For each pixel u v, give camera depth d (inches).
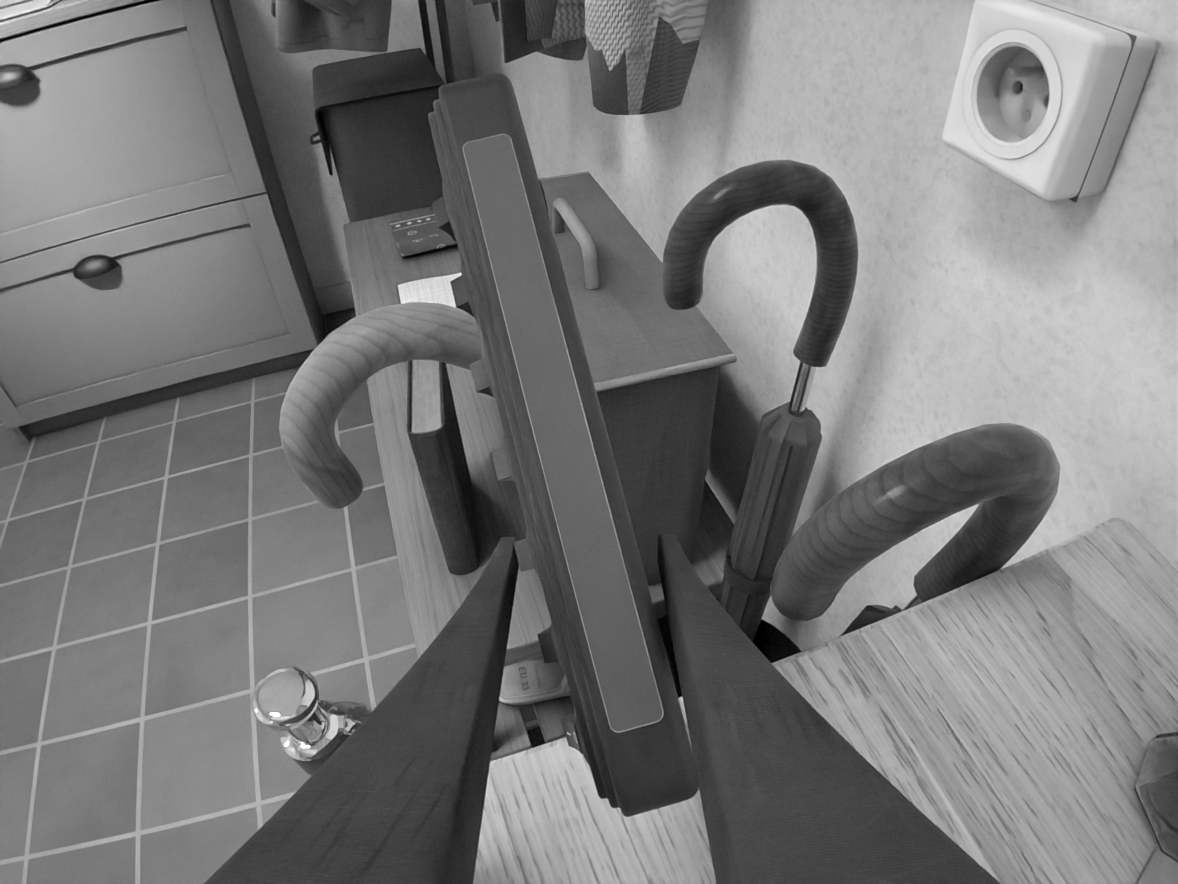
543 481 5.03
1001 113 11.20
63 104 43.50
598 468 5.06
